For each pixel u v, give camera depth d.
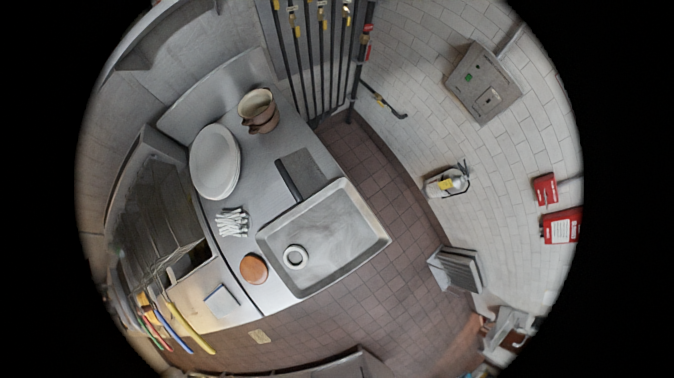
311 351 0.996
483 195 0.610
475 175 0.622
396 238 1.296
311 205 0.447
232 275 0.395
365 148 1.484
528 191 0.292
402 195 1.384
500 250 0.542
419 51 0.486
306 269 0.406
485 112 0.353
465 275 0.848
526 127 0.218
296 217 0.440
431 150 0.876
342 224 0.437
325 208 0.447
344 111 1.446
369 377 0.505
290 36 0.480
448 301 1.103
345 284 1.203
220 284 0.372
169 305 0.158
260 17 0.316
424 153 0.955
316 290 0.373
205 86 0.356
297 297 0.366
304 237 0.428
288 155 0.475
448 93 0.522
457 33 0.254
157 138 0.316
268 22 0.358
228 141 0.459
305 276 0.401
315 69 0.779
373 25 0.522
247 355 0.911
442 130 0.702
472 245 0.834
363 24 0.556
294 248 0.405
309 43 0.522
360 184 1.404
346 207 0.448
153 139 0.292
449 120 0.618
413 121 0.874
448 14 0.208
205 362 0.707
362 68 0.926
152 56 0.139
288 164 0.467
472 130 0.514
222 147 0.457
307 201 0.430
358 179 1.414
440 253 1.176
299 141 0.495
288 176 0.447
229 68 0.365
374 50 0.711
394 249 1.273
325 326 1.091
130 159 0.217
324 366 0.805
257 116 0.384
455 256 0.960
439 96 0.582
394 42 0.556
